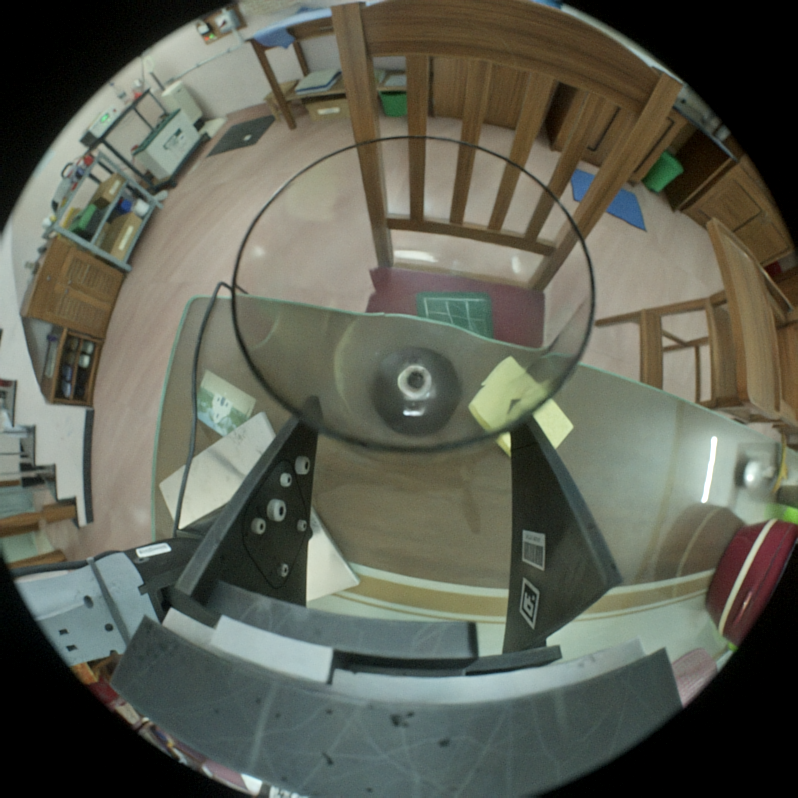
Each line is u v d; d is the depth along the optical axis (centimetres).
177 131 102.5
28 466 81.4
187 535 17.7
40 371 83.3
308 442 9.4
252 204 118.9
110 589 7.4
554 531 5.5
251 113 134.8
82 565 8.1
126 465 110.9
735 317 22.9
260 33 44.0
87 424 111.1
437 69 79.1
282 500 7.3
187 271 118.2
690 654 15.7
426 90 20.9
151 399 112.4
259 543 5.8
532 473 7.4
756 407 20.5
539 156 109.5
